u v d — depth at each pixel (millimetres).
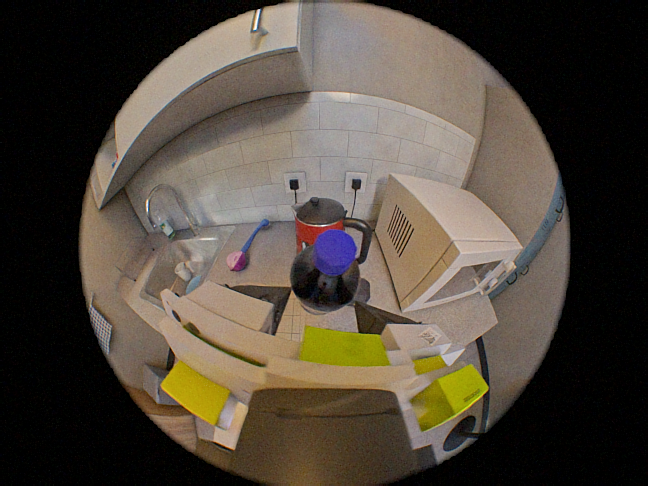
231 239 578
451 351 54
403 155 437
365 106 321
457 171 439
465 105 204
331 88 283
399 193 362
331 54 179
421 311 351
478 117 212
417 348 50
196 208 569
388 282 431
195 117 213
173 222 612
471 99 163
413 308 328
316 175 512
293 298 395
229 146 393
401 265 368
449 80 148
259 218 648
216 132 339
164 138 207
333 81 263
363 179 513
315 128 384
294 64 110
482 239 185
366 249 356
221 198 551
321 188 552
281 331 325
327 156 459
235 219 643
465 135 305
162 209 527
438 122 309
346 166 486
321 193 569
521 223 189
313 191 561
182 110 119
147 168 313
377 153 443
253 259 499
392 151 432
